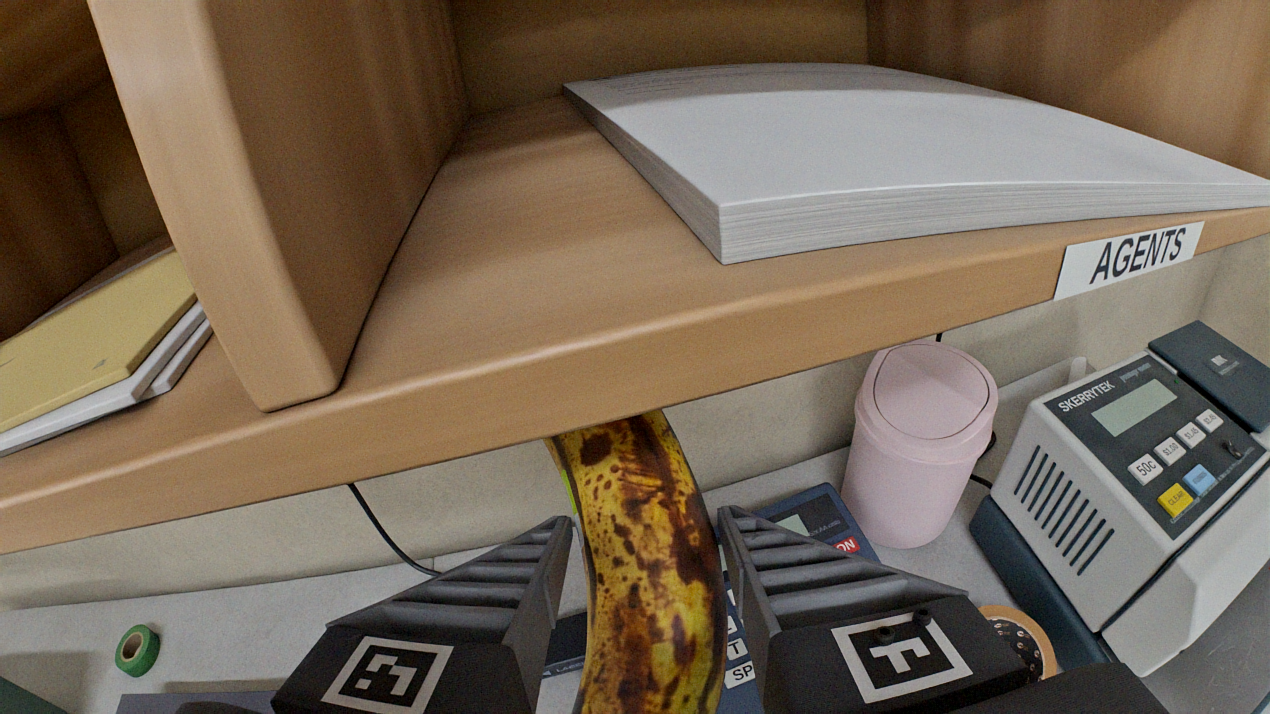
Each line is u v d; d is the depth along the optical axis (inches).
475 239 3.21
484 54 10.28
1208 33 3.55
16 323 5.94
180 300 2.87
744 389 18.54
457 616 3.48
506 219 3.45
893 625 2.80
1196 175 2.92
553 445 5.82
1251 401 9.35
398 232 3.35
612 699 4.18
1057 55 6.38
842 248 2.48
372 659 2.76
